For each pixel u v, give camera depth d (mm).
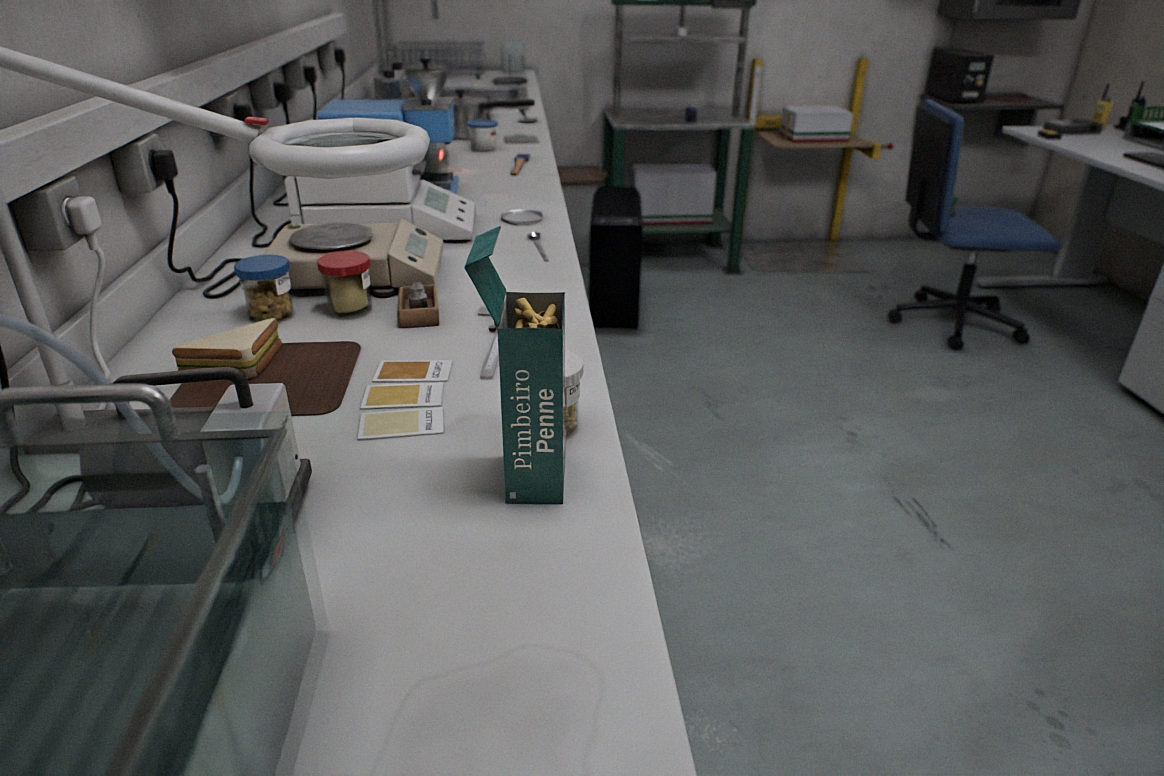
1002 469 2451
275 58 1820
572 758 558
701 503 2286
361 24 3113
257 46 1696
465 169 2066
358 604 688
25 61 723
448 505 812
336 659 634
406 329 1189
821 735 1610
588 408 987
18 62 723
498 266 1431
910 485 2373
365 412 974
